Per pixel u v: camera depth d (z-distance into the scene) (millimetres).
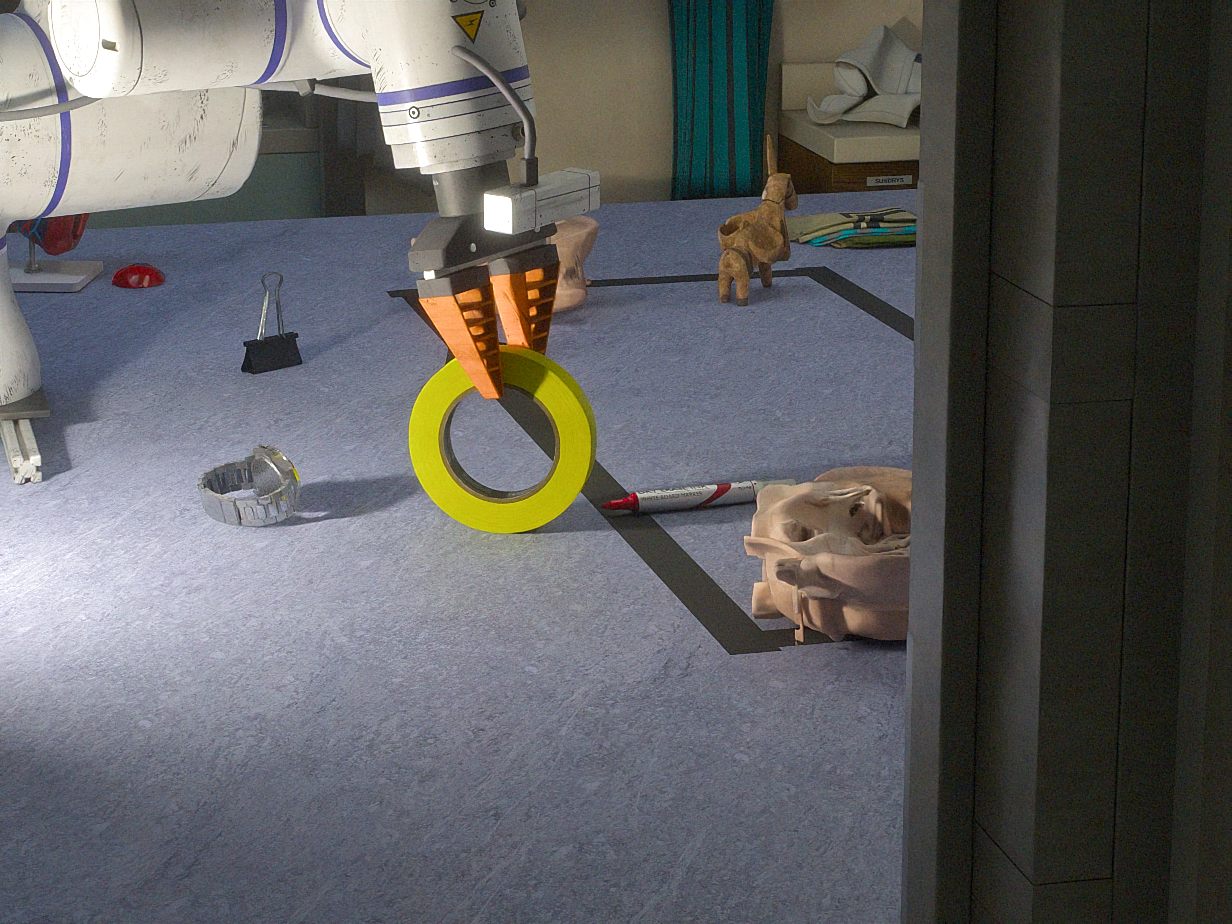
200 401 2336
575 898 1382
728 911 1367
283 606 1819
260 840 1452
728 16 3708
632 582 1865
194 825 1472
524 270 1946
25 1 2260
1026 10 972
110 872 1414
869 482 1816
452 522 1999
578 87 3805
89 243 2993
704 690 1666
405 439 2218
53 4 1920
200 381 2403
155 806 1497
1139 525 989
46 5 2236
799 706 1639
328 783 1527
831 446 2193
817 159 3699
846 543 1760
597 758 1561
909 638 1134
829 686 1671
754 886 1395
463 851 1438
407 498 2058
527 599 1831
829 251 2939
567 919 1359
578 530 1979
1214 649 946
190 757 1565
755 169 3776
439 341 2545
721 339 2549
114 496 2065
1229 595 932
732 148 3740
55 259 2911
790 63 3847
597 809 1491
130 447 2197
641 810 1489
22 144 2198
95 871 1415
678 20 3783
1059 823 1010
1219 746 946
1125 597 995
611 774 1538
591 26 3789
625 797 1507
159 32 1878
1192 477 986
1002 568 1026
